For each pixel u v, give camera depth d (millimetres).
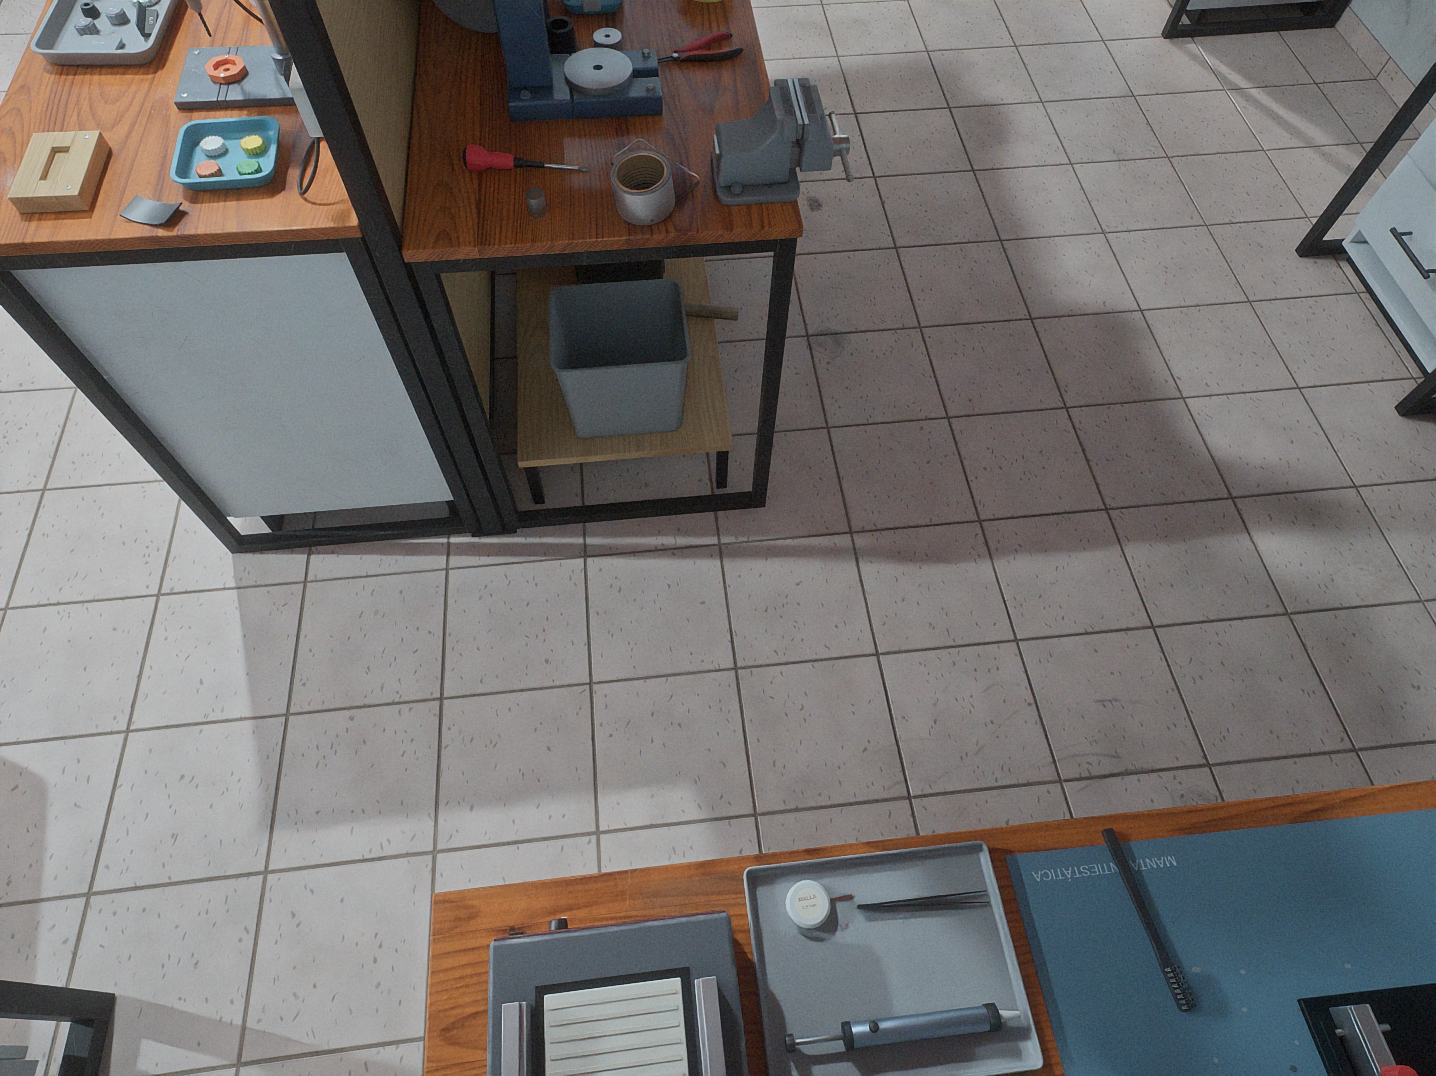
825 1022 838
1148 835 933
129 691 1800
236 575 1935
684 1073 752
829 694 1823
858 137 2732
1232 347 2324
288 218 1269
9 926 1581
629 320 1898
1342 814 949
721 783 1727
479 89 1509
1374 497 2094
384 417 1689
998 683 1842
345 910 1601
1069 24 3051
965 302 2389
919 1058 825
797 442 2145
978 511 2055
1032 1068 812
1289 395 2245
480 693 1812
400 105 1415
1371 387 2263
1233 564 1996
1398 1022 841
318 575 1939
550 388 1983
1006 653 1877
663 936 810
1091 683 1846
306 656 1844
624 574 1954
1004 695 1829
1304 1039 841
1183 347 2321
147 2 1507
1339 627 1923
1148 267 2468
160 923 1587
